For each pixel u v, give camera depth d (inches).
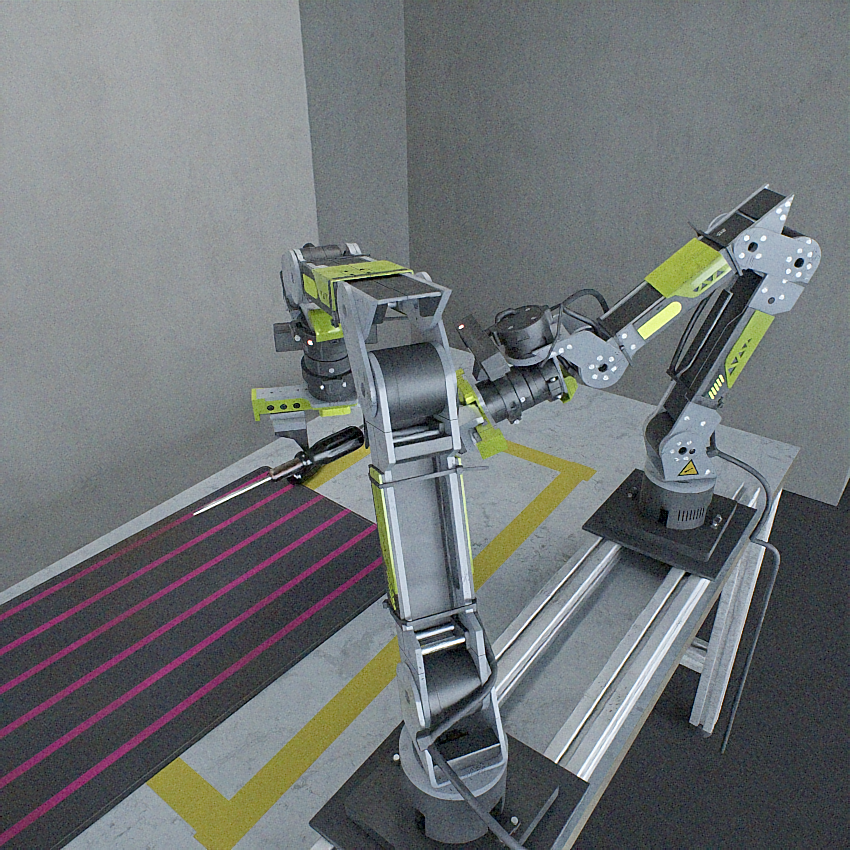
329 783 29.03
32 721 31.62
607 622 36.44
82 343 47.01
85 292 46.17
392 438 21.92
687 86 83.80
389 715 31.80
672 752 62.75
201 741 30.79
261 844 26.93
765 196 32.63
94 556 41.24
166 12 45.08
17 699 32.65
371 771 27.44
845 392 86.76
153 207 48.22
